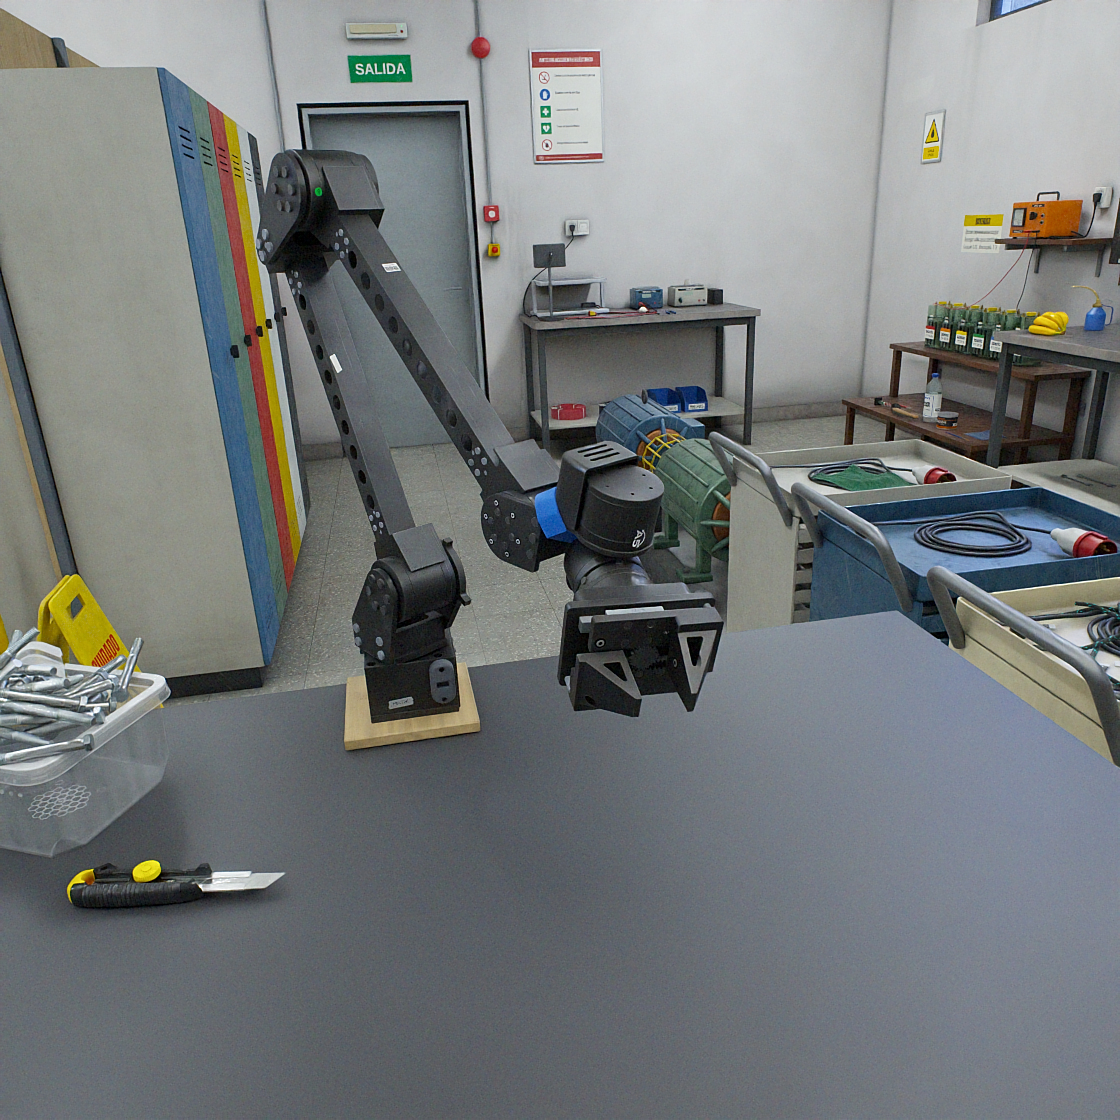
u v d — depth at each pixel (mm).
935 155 5215
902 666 1043
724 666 1061
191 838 797
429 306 5721
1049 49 4268
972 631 1379
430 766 889
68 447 2503
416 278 5647
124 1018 614
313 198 801
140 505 2596
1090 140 4083
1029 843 745
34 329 2383
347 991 628
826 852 745
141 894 709
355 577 3767
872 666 1046
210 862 765
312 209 807
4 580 2615
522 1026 595
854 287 6076
